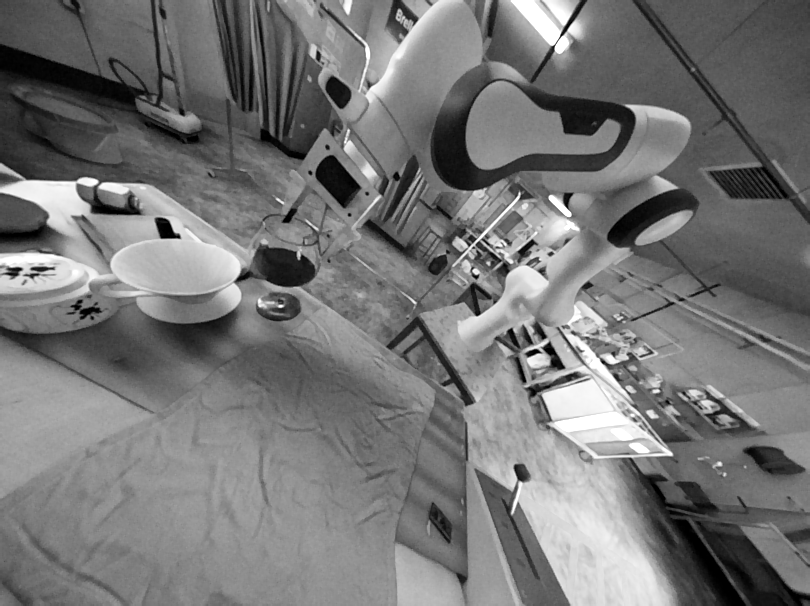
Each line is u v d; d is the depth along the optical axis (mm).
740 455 2704
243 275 386
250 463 232
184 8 1763
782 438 2545
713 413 3079
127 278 208
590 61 2169
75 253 269
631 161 249
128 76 1663
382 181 1398
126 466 175
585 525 1611
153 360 246
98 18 1416
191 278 288
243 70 1373
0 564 124
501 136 164
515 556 282
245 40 1281
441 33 182
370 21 3199
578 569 1314
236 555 174
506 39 2752
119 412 201
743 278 3250
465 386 600
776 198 1925
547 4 2014
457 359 661
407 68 193
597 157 208
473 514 335
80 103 1169
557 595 273
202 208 1470
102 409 195
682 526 2603
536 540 336
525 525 350
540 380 2442
